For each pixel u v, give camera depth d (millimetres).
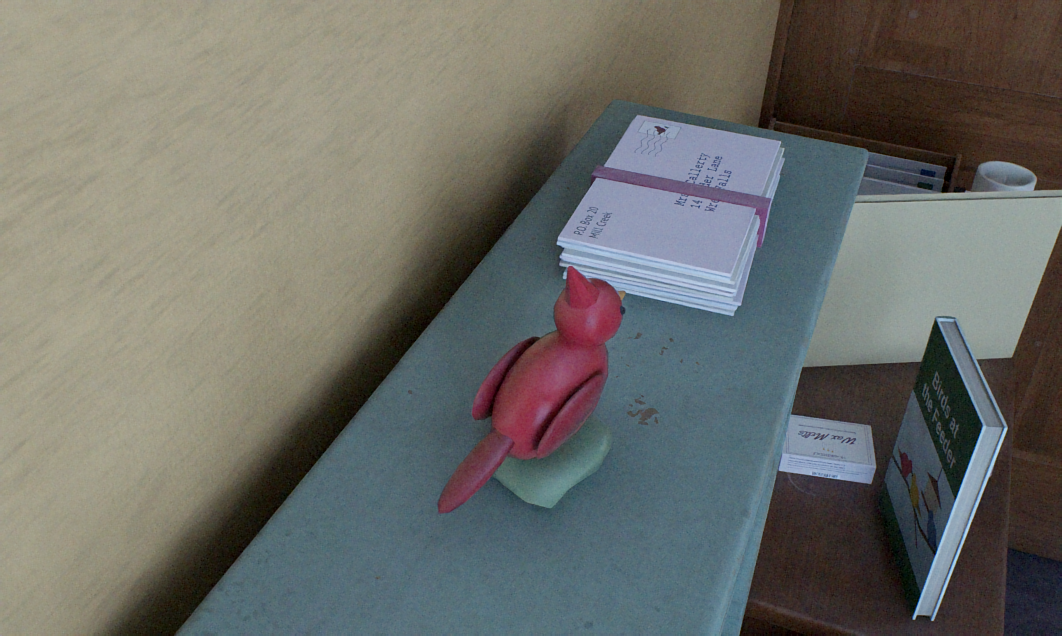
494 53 637
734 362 543
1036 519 2182
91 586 396
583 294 436
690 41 1151
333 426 555
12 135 309
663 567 433
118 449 391
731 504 463
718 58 1333
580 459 466
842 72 1833
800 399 1327
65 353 352
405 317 609
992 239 1304
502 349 542
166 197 381
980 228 1293
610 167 651
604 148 724
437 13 551
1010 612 2123
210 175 402
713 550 441
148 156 367
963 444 964
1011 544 2233
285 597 412
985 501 1201
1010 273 1338
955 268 1322
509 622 407
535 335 553
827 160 726
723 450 490
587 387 438
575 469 462
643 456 484
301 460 531
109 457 387
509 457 464
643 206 615
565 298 443
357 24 477
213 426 447
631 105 781
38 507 359
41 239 330
